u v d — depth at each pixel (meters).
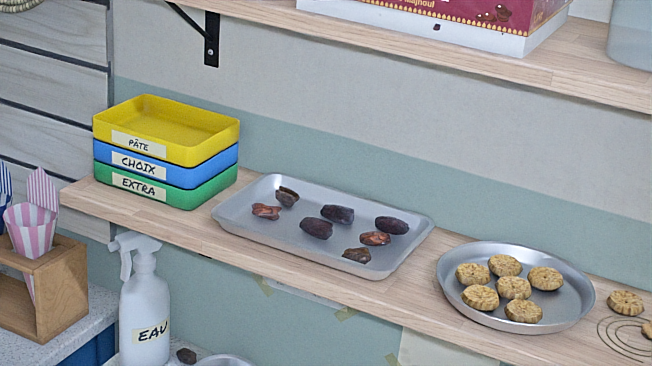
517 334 1.060
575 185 1.169
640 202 1.137
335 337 1.440
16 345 1.473
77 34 1.441
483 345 1.051
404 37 0.964
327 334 1.445
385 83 1.243
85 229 1.588
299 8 1.024
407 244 1.225
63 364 1.544
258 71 1.331
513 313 1.069
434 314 1.084
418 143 1.252
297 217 1.268
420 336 1.360
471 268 1.157
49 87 1.509
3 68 1.543
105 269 1.629
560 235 1.202
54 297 1.469
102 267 1.631
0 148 1.616
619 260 1.177
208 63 1.361
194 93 1.399
